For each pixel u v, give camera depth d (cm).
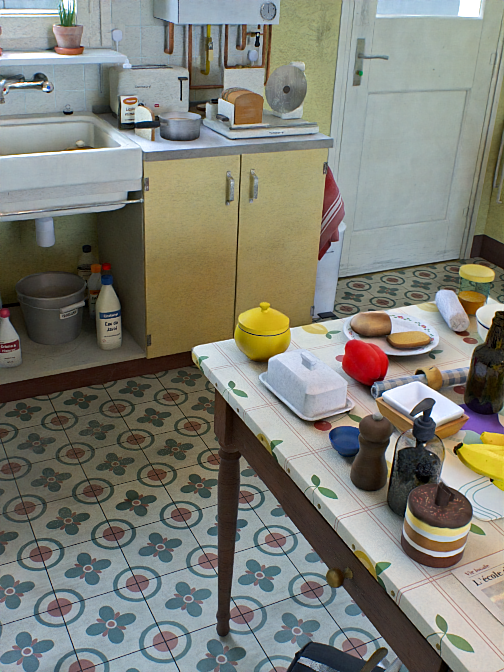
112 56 261.6
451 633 90.6
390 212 373.6
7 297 303.7
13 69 267.8
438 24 338.0
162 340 276.0
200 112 289.7
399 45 333.9
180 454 243.8
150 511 219.1
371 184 361.0
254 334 142.7
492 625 92.0
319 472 117.2
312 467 118.3
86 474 232.5
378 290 366.6
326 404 129.8
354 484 114.6
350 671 144.6
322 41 316.4
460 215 394.2
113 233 287.7
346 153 346.1
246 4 270.1
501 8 349.3
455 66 352.1
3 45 262.0
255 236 274.4
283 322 144.5
